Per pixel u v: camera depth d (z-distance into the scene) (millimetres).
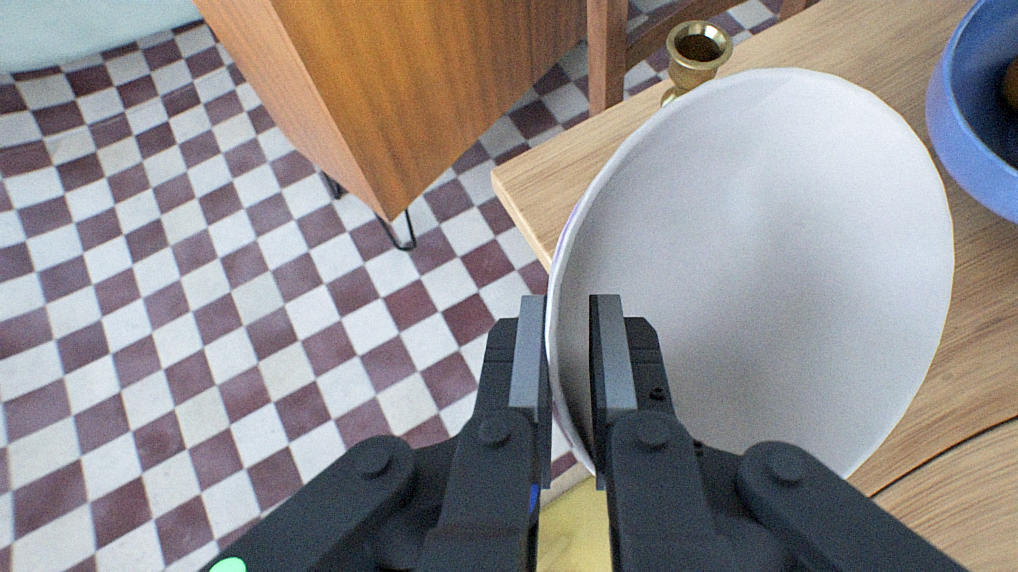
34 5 1291
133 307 1278
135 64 1584
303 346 1211
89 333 1259
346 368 1185
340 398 1161
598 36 599
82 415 1183
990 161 340
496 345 114
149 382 1202
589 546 585
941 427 351
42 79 1569
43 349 1250
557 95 1436
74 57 1387
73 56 1382
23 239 1369
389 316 1226
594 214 137
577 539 589
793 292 153
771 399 148
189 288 1287
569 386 116
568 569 585
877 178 124
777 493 75
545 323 106
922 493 337
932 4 485
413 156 1005
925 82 456
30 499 1125
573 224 98
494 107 1121
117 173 1435
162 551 1065
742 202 149
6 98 1543
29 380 1223
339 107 795
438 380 1161
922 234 124
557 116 1409
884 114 110
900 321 132
